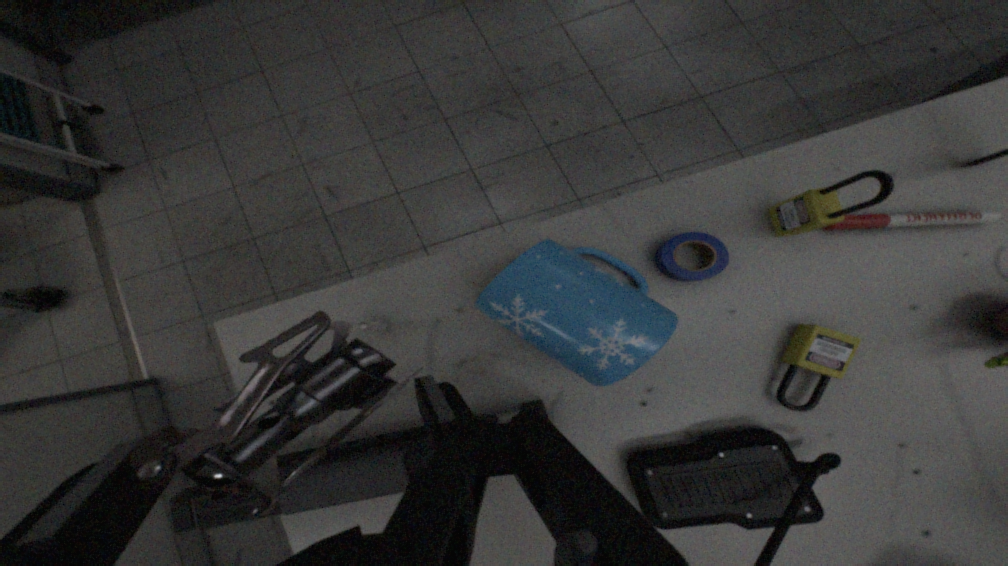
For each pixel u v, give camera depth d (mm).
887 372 274
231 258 1214
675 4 1218
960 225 286
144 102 1344
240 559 1062
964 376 269
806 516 233
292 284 1181
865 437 269
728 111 1144
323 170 1236
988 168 291
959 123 298
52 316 1239
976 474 259
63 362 1208
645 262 303
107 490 77
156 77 1357
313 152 1250
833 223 256
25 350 1228
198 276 1215
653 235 306
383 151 1227
